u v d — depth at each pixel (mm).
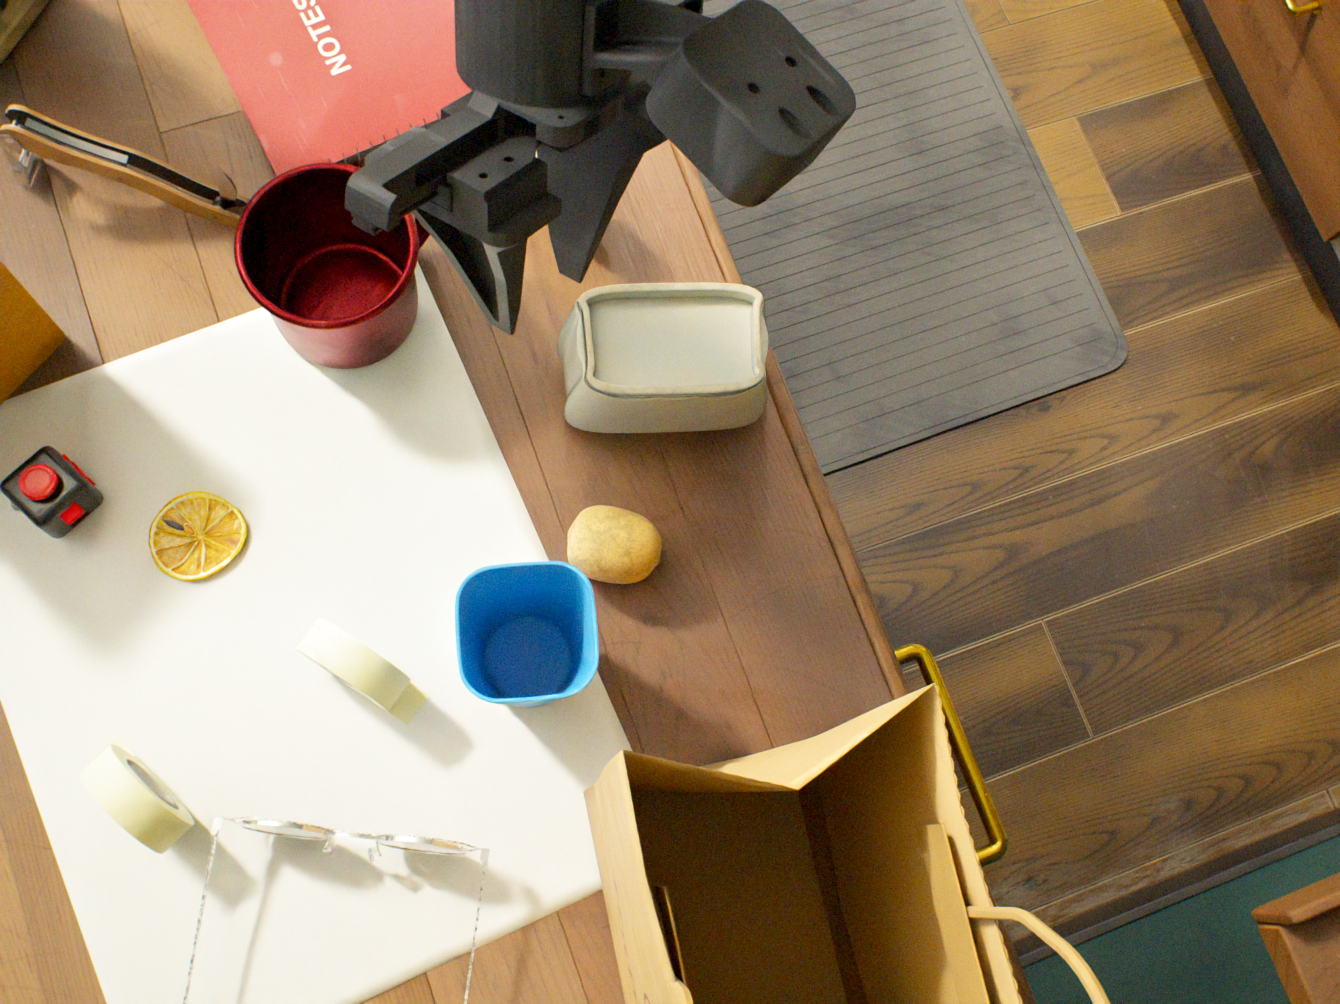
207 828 687
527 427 755
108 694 698
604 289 694
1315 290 1906
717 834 710
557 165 506
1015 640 1740
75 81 778
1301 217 1894
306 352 731
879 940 597
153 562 716
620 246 787
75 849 678
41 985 662
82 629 704
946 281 1846
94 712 695
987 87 1926
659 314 702
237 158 776
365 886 687
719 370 698
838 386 1794
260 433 739
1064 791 1699
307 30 787
